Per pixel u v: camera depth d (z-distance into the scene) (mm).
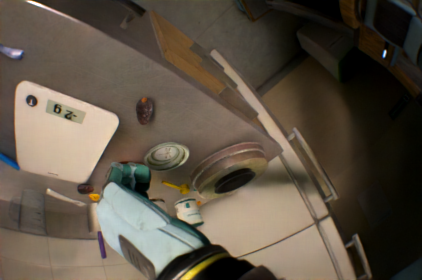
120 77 194
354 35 417
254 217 653
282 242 548
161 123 289
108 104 217
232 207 730
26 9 64
